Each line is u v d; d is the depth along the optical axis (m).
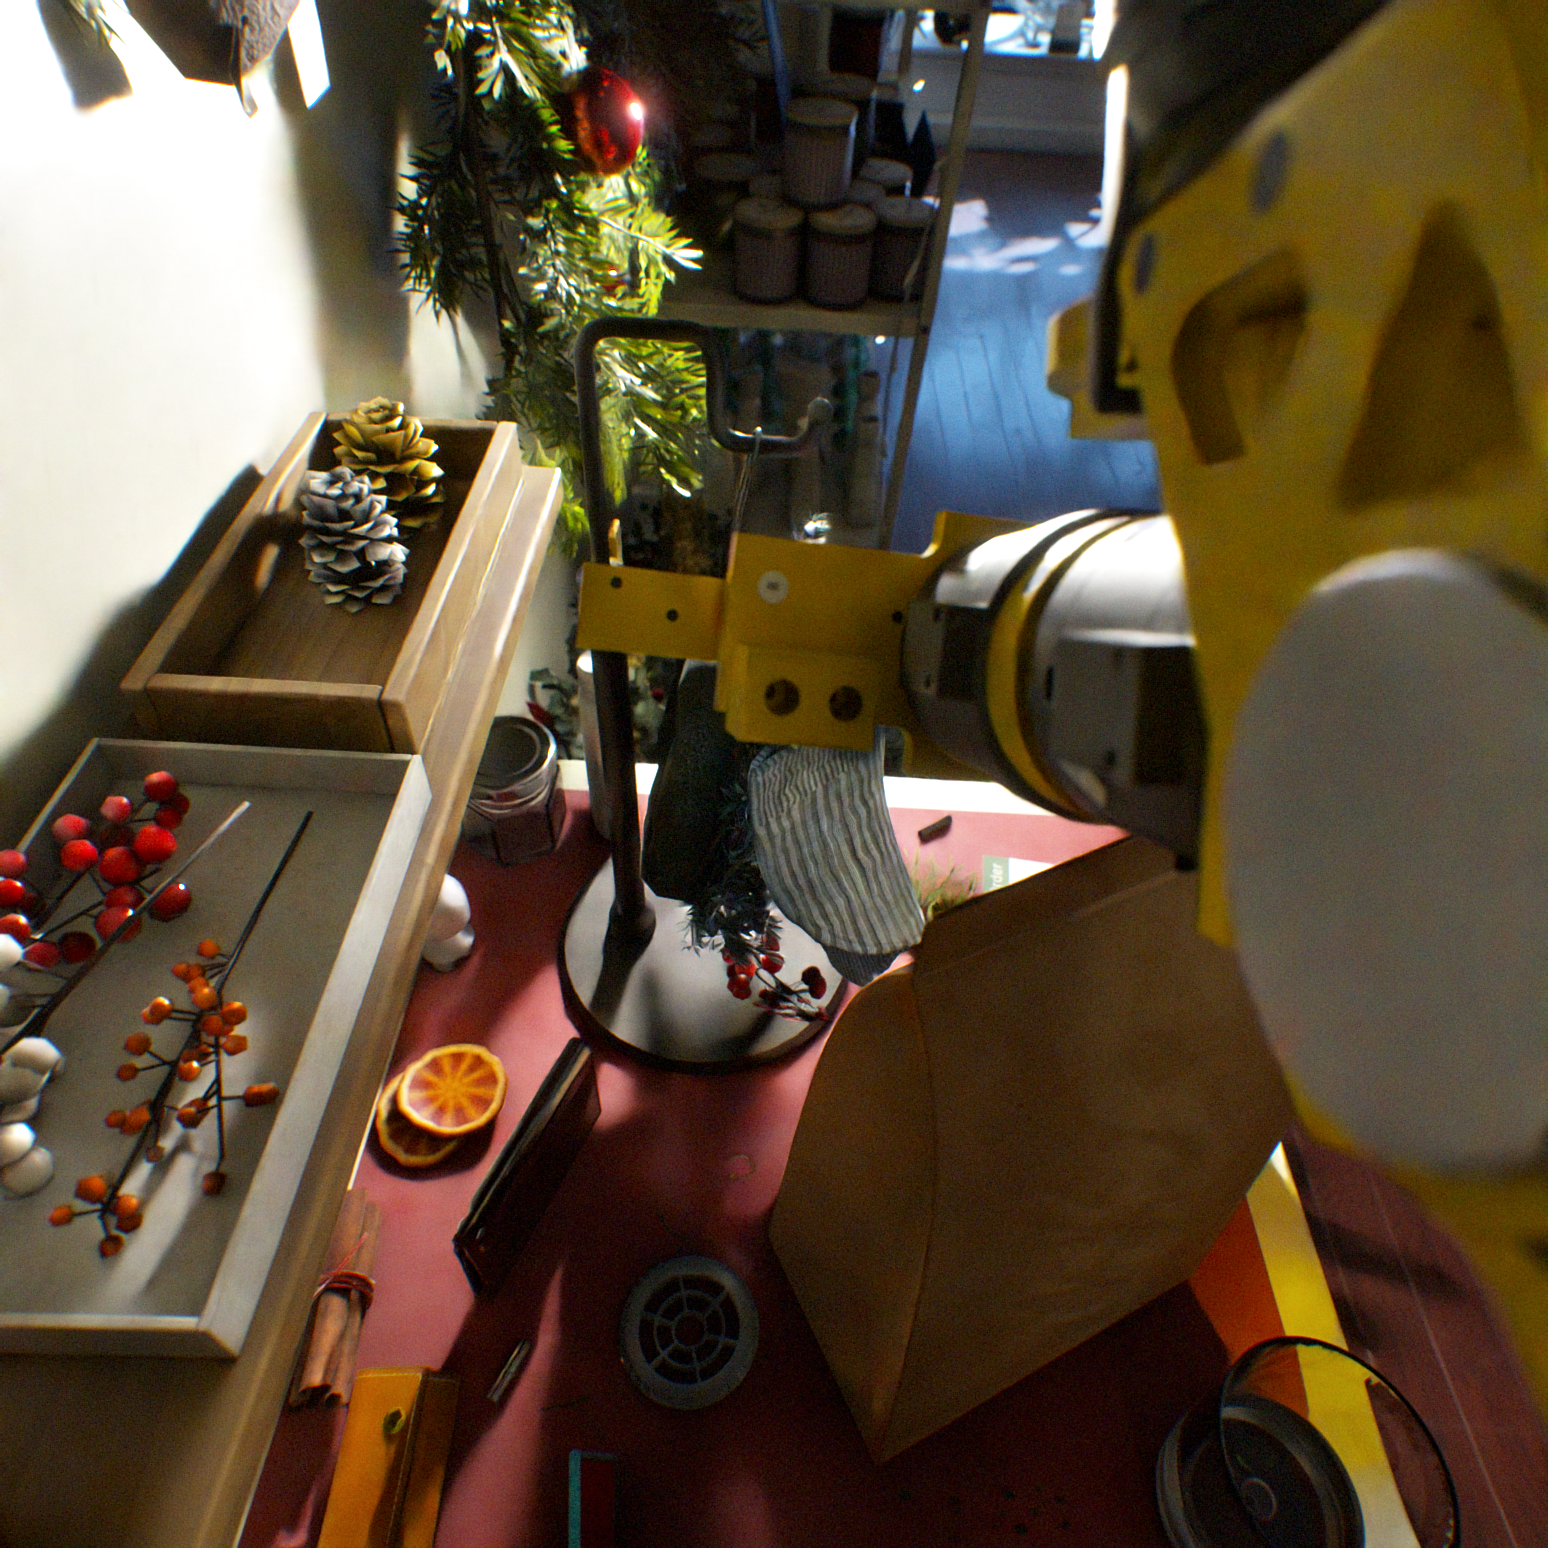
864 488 1.501
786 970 0.615
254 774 0.371
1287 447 0.087
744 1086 0.577
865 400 1.513
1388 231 0.075
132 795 0.371
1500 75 0.065
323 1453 0.450
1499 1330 1.210
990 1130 0.289
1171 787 0.137
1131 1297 0.480
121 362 0.389
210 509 0.455
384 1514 0.415
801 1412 0.469
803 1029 0.593
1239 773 0.090
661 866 0.474
